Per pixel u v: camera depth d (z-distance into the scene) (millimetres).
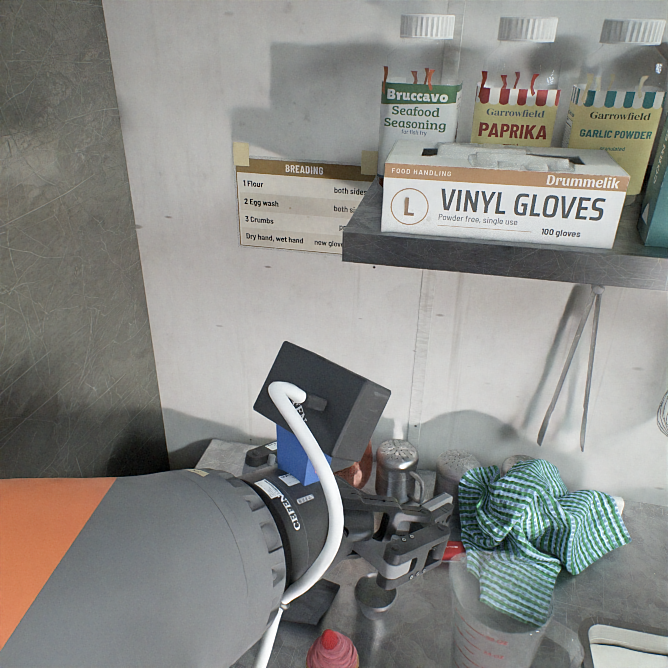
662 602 883
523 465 952
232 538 290
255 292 1041
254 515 310
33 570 217
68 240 813
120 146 911
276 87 879
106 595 225
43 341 786
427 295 979
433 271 959
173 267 1050
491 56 808
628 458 1049
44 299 778
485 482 983
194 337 1109
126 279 969
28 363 762
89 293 874
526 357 998
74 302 841
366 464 1015
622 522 965
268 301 1044
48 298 786
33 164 732
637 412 1005
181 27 867
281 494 346
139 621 229
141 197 1001
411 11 802
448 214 654
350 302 1014
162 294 1080
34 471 799
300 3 823
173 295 1076
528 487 894
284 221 969
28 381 766
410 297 989
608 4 759
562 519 894
